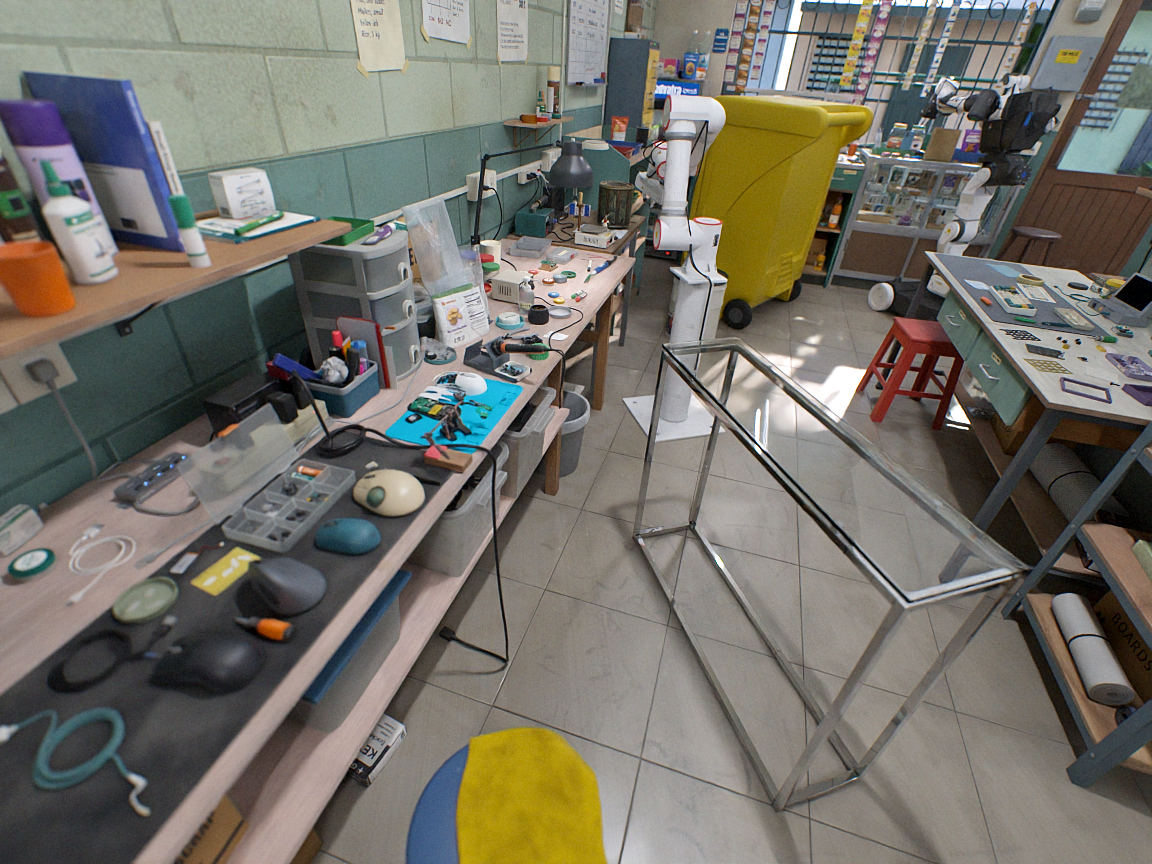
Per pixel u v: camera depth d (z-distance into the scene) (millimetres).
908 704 1129
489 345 1342
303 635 732
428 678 1471
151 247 877
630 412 2659
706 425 2577
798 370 3143
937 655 1621
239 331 1215
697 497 1919
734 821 1232
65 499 921
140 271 787
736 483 2246
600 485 2186
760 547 1950
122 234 880
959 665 1598
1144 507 1847
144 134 776
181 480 976
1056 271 2464
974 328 1955
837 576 1857
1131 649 1450
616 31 3403
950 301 2220
